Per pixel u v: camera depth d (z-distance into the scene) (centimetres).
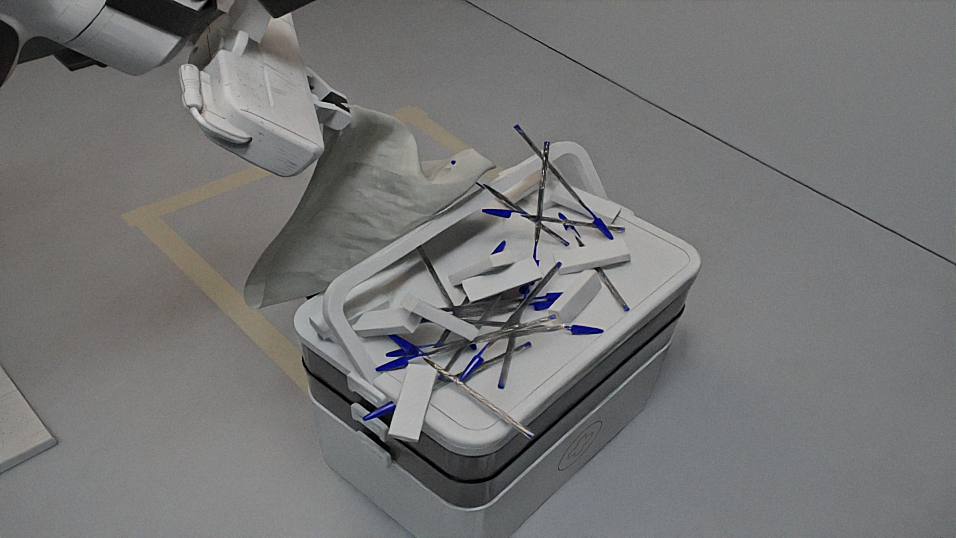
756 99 131.7
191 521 91.6
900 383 107.0
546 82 151.9
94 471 95.6
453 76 152.5
